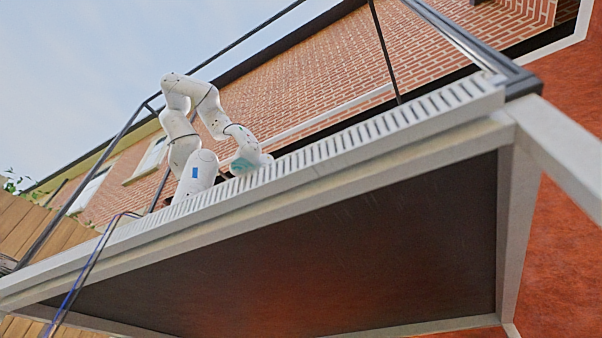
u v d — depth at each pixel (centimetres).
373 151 35.4
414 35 288.3
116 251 54.6
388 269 67.7
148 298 80.3
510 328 92.8
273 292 78.4
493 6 250.8
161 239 52.1
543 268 120.7
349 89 285.4
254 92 417.1
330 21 443.5
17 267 81.7
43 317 80.9
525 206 42.1
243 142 79.9
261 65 483.4
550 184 140.0
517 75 32.6
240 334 115.6
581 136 25.8
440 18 49.9
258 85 427.5
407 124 32.7
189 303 84.4
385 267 66.8
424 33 280.9
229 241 55.8
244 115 380.6
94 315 91.2
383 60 287.9
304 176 38.8
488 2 258.7
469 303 89.0
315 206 41.1
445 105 31.6
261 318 98.1
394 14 344.2
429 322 104.9
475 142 32.1
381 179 36.8
